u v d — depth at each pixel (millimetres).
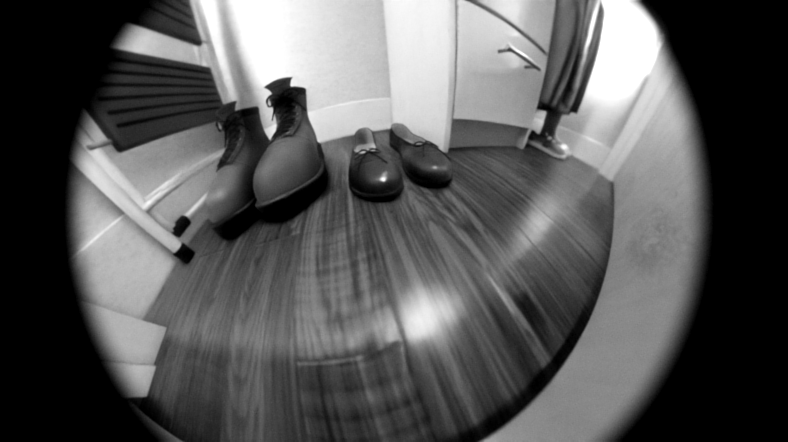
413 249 122
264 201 138
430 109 274
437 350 62
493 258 104
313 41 251
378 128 549
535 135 376
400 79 343
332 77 367
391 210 162
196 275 90
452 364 54
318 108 430
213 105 150
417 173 193
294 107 195
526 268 89
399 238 132
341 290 98
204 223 186
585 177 214
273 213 145
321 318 81
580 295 52
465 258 109
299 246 132
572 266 73
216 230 119
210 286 84
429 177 181
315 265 115
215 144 236
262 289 93
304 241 137
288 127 174
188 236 139
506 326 62
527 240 109
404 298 91
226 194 126
